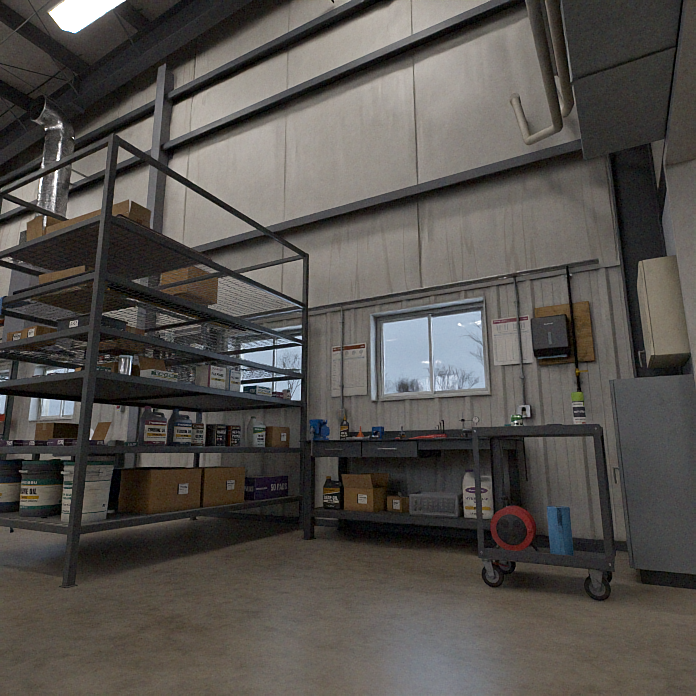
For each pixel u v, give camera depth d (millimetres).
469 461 4471
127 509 3580
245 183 6750
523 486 4229
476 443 2915
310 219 5878
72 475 3113
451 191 5215
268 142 6677
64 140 8164
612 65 2389
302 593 2672
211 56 7606
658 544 2832
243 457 5776
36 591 2726
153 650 1908
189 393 4274
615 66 2389
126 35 7995
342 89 6204
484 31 5341
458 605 2455
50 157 8017
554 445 4163
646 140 2967
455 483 4517
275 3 7092
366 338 5241
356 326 5324
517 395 4383
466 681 1643
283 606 2448
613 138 2947
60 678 1674
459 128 5263
